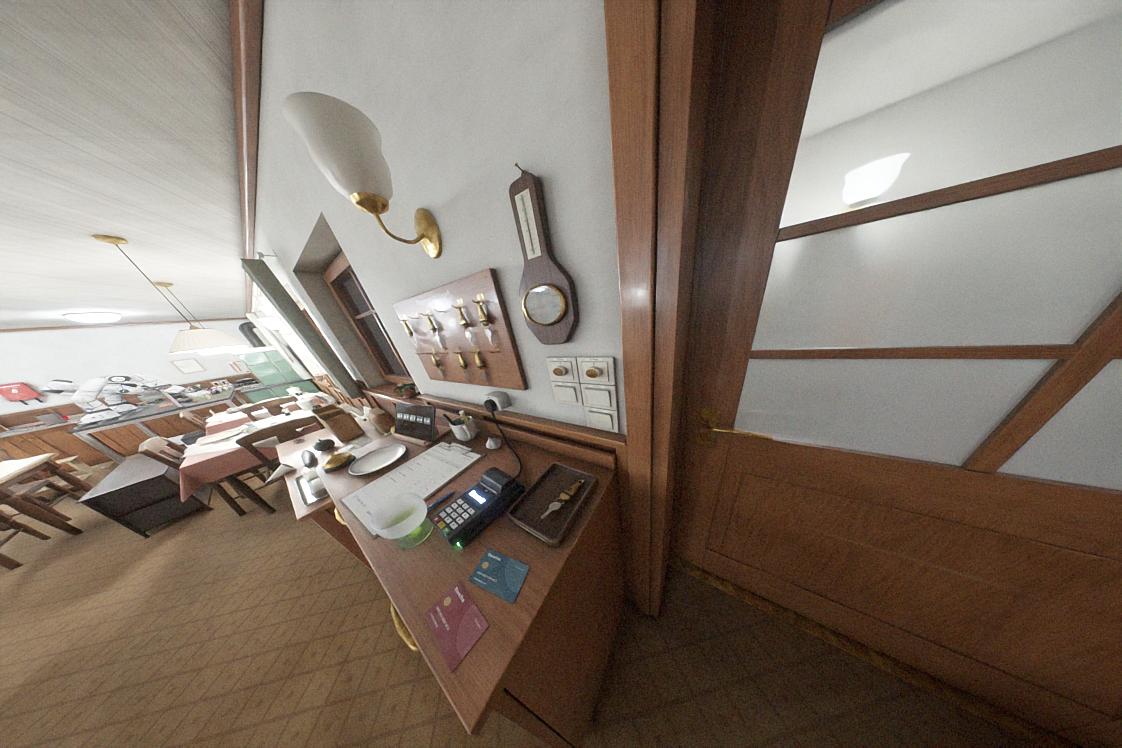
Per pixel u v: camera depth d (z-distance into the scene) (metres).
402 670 0.788
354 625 0.932
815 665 0.682
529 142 0.333
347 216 0.702
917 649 0.620
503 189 0.388
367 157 0.391
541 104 0.303
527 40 0.280
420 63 0.363
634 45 0.216
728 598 0.858
